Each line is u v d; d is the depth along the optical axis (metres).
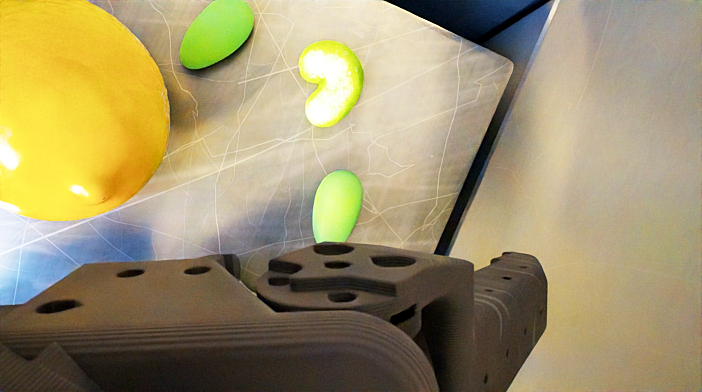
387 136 0.205
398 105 0.205
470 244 0.211
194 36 0.185
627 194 0.129
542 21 0.237
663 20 0.145
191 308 0.057
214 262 0.073
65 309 0.061
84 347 0.052
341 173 0.194
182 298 0.060
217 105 0.198
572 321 0.130
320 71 0.191
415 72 0.205
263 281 0.069
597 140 0.153
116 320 0.054
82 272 0.070
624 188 0.132
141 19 0.193
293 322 0.053
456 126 0.208
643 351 0.105
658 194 0.119
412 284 0.064
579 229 0.143
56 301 0.060
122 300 0.060
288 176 0.202
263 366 0.052
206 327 0.053
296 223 0.203
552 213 0.160
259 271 0.203
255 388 0.052
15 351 0.051
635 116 0.140
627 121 0.142
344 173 0.194
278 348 0.052
